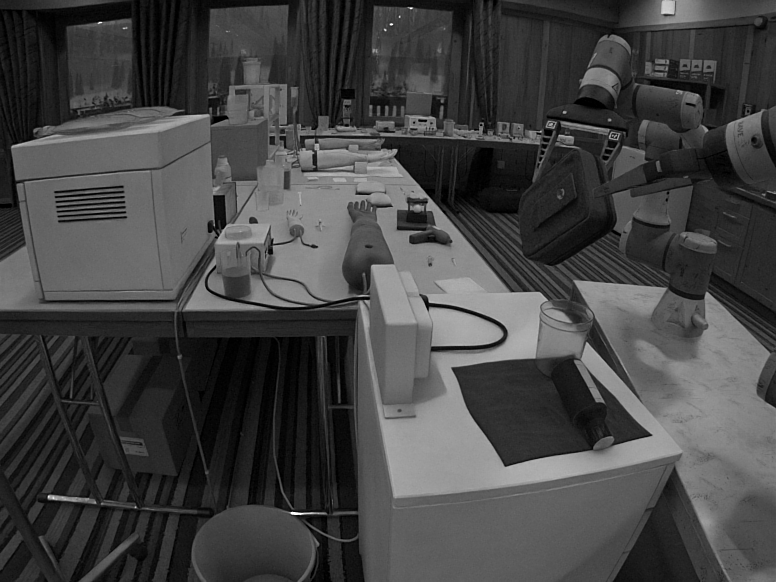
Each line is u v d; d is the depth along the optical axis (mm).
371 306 768
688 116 673
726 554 432
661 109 707
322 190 2099
